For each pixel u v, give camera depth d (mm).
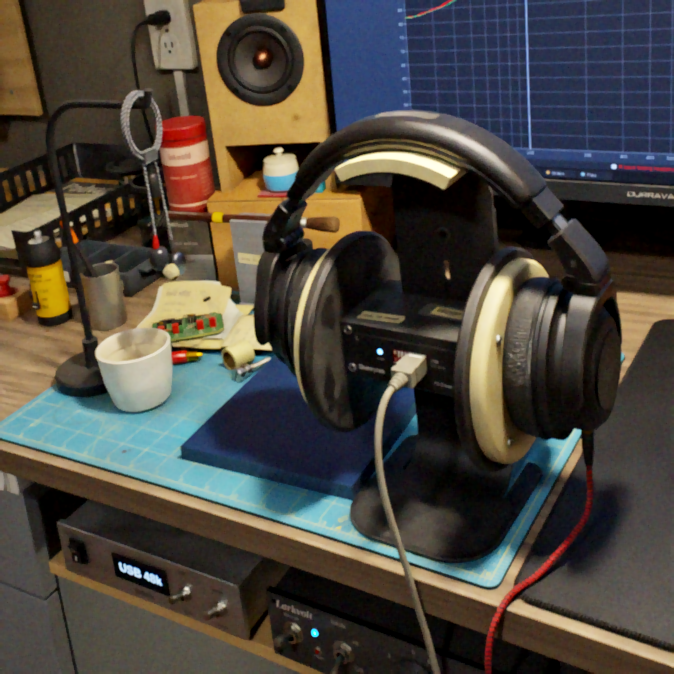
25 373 980
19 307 1115
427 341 643
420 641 673
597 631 578
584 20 846
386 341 662
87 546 848
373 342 669
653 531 645
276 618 740
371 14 955
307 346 650
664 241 1071
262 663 1327
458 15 906
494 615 600
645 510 665
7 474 882
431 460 735
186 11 1405
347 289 686
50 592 990
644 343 869
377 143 627
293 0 1004
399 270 749
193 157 1083
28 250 1057
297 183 677
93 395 908
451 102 934
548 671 643
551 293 602
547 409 594
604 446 735
